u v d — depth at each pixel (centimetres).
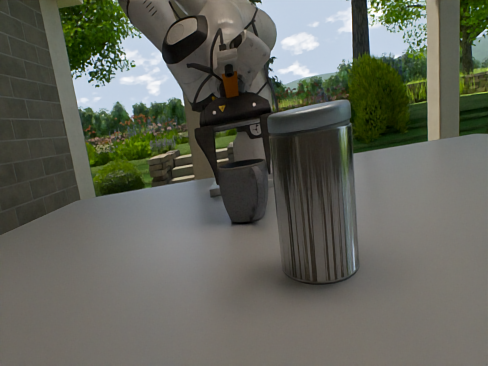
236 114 49.6
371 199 48.8
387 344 19.3
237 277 31.1
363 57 660.5
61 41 396.9
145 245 45.4
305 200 26.2
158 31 69.9
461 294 22.8
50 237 59.4
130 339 24.1
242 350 20.9
